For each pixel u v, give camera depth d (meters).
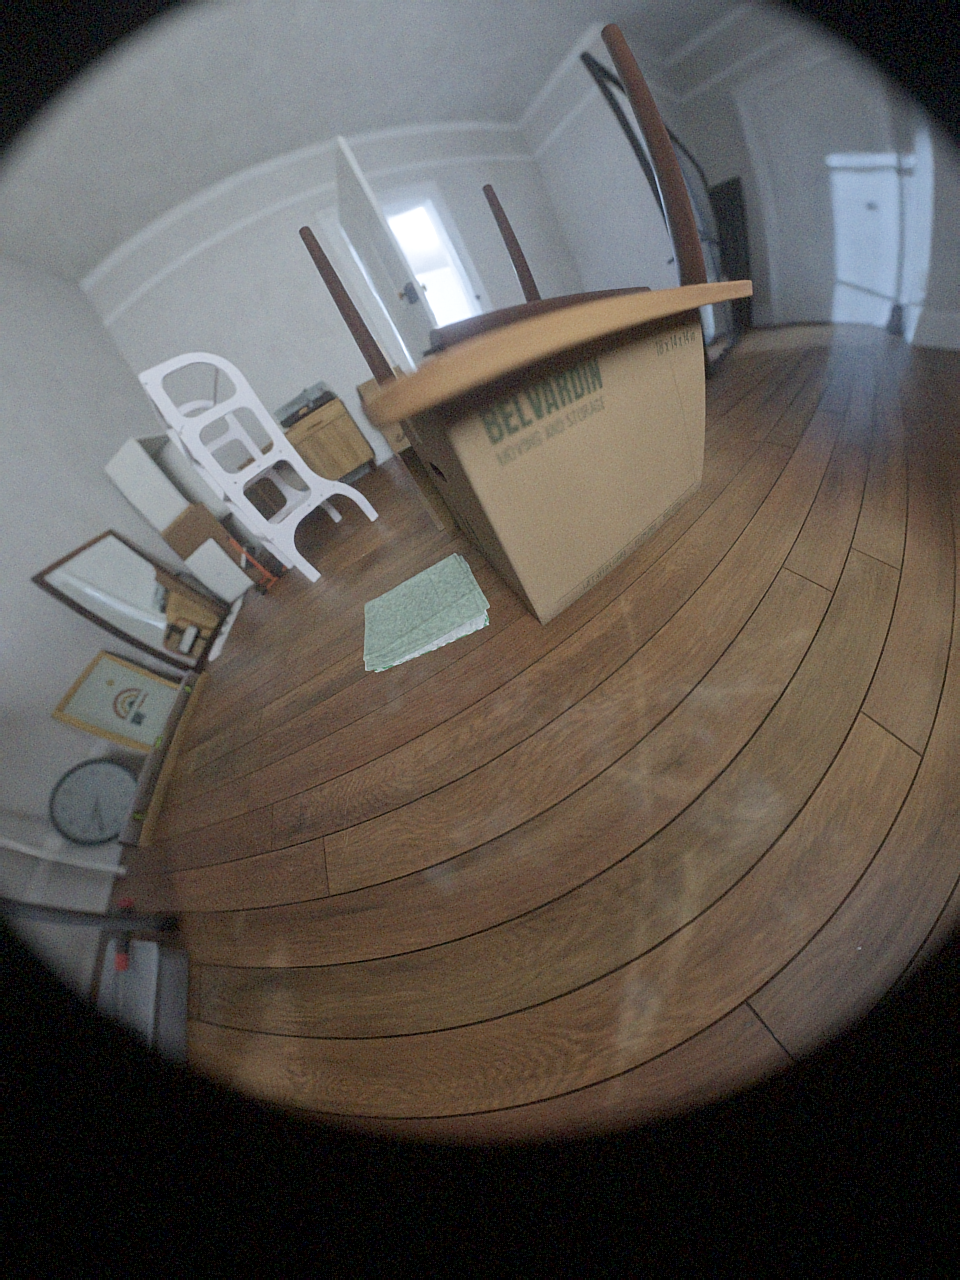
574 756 0.233
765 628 0.228
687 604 0.307
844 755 0.096
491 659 0.378
